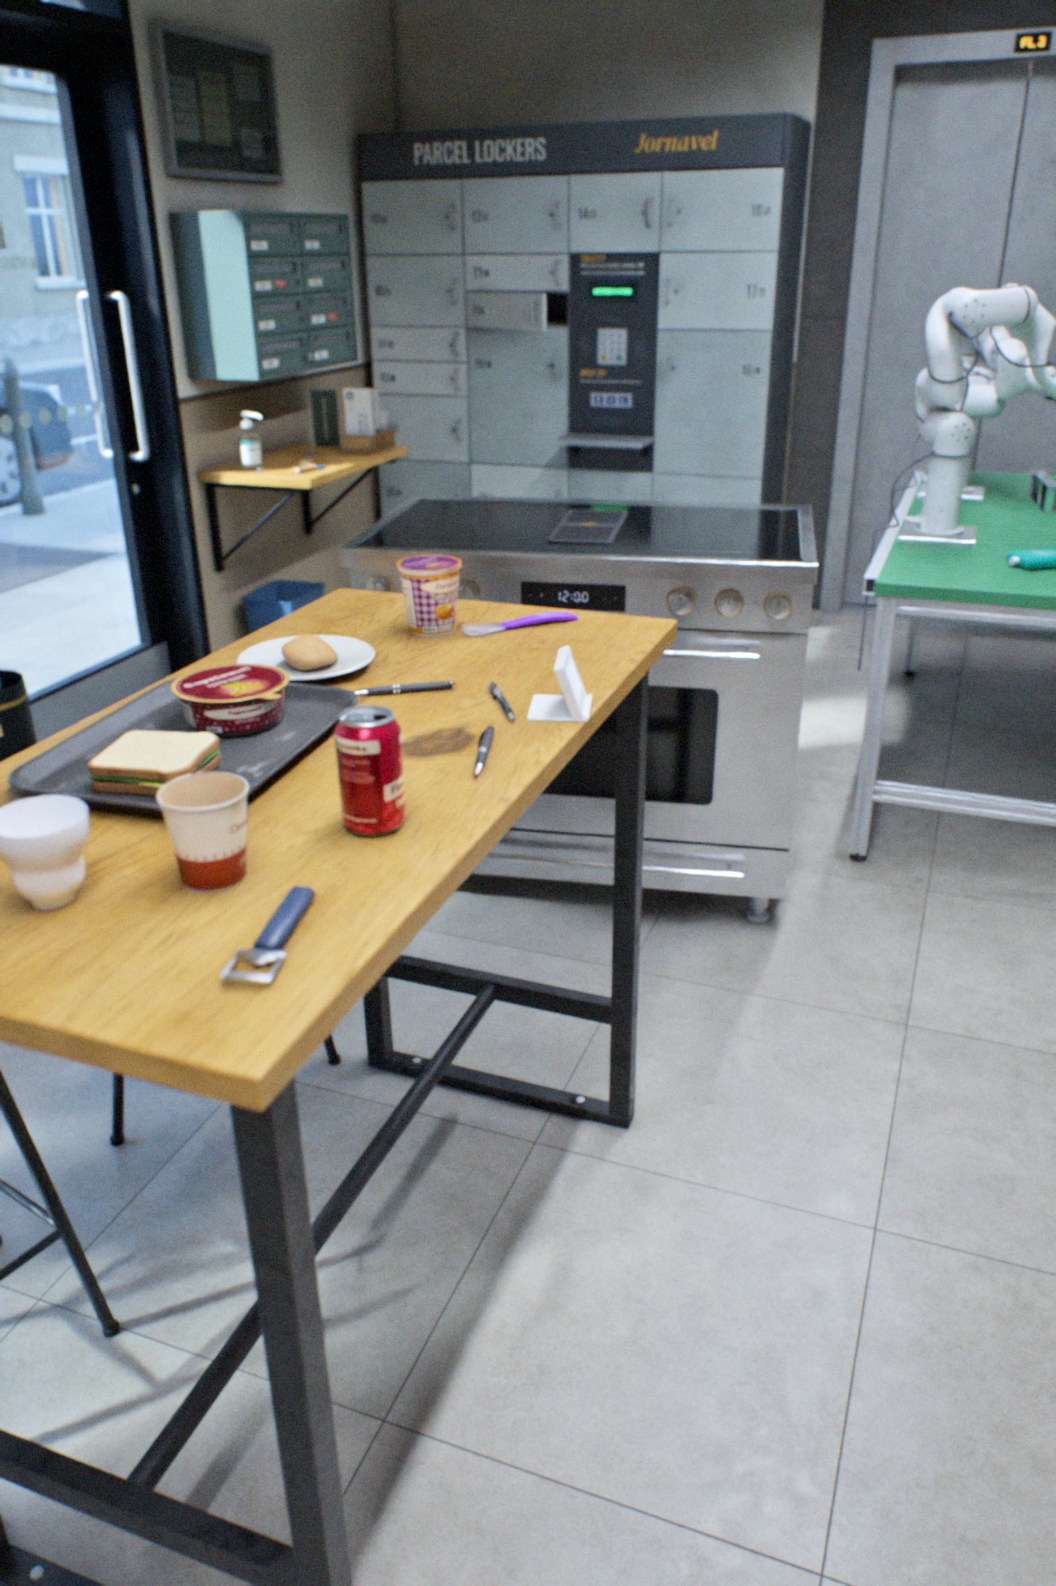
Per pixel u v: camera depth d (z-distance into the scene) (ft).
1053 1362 5.679
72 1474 4.312
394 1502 5.088
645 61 15.276
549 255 15.106
